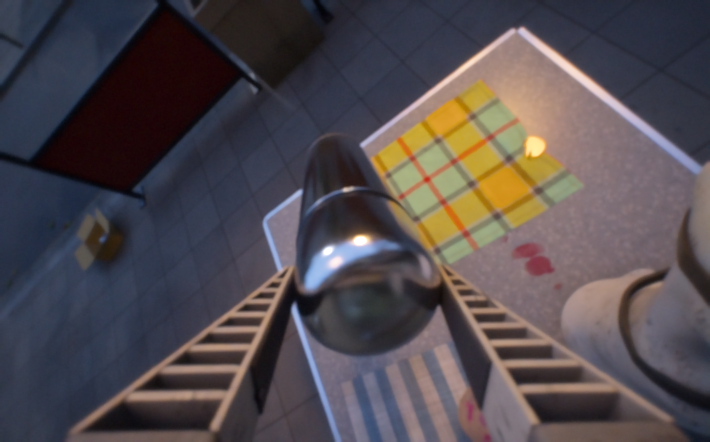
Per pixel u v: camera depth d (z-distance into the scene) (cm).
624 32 115.4
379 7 177.3
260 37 172.7
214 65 190.2
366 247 10.1
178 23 164.7
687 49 105.1
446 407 46.5
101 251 229.7
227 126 214.2
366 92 165.0
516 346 8.3
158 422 7.0
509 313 9.7
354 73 172.7
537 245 46.8
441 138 58.5
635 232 41.9
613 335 27.6
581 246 44.2
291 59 191.7
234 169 198.5
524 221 48.3
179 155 232.4
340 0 194.6
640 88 108.4
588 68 117.8
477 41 142.6
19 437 230.9
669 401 21.7
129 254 228.1
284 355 145.6
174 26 164.9
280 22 171.6
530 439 6.1
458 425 45.2
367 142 67.5
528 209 48.5
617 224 43.0
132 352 196.9
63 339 238.9
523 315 45.2
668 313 18.7
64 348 234.8
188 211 209.0
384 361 52.6
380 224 11.0
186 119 208.7
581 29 122.8
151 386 7.3
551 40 127.1
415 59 156.0
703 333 15.7
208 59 185.9
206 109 208.9
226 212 191.1
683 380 20.4
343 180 15.7
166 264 204.8
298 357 141.9
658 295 19.4
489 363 7.8
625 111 47.0
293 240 68.5
